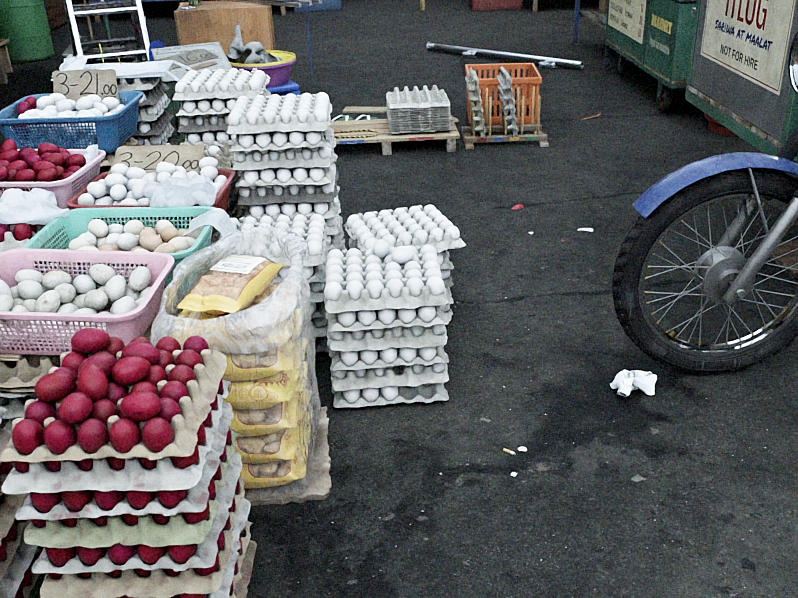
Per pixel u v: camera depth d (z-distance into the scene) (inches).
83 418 47.78
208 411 51.90
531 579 62.08
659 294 102.74
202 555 52.16
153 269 73.02
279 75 158.56
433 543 65.72
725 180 76.25
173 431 48.80
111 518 50.71
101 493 49.29
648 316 83.24
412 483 72.26
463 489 71.36
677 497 69.66
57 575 53.25
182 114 109.03
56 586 53.11
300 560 64.51
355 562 64.15
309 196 97.66
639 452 75.16
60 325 63.66
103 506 49.68
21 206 81.94
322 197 97.58
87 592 52.94
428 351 79.91
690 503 68.95
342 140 155.36
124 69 115.45
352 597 61.04
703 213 126.16
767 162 75.36
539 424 79.40
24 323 63.62
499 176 144.25
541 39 259.55
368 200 135.54
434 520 68.05
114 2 206.28
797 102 90.47
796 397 82.13
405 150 159.47
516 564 63.47
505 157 153.72
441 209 130.93
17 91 215.64
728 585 61.00
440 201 134.13
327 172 97.27
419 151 158.63
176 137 130.43
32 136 102.67
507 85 154.29
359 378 81.52
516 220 125.88
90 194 90.45
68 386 50.10
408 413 81.66
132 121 109.77
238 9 165.26
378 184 142.40
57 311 69.08
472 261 113.10
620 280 80.47
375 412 81.98
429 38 266.99
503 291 104.75
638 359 89.34
